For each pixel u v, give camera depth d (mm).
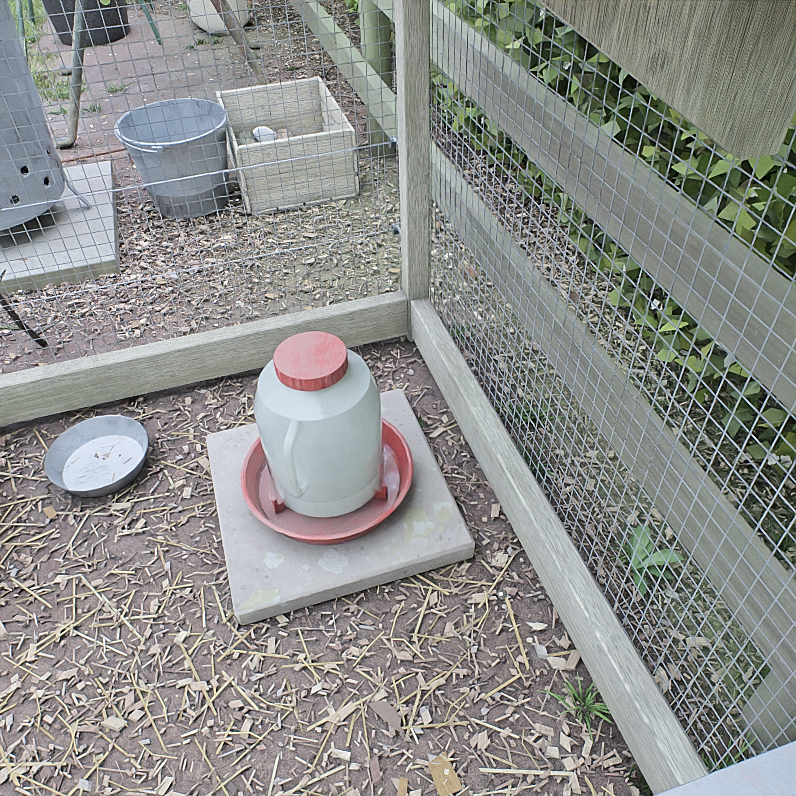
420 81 1197
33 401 1397
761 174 1000
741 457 1320
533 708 1009
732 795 413
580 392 1139
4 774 963
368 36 2009
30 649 1090
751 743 942
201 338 1437
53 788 949
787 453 1248
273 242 1927
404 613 1118
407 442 1317
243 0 3134
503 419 1394
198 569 1190
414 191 1335
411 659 1057
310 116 2296
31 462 1374
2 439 1416
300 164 1966
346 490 1119
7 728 1006
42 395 1394
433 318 1460
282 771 959
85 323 1696
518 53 1616
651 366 1508
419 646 1081
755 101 434
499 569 1174
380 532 1175
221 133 1919
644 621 1100
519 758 962
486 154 2266
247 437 1339
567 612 1043
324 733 988
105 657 1078
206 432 1410
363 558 1140
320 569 1128
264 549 1158
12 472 1350
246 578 1120
